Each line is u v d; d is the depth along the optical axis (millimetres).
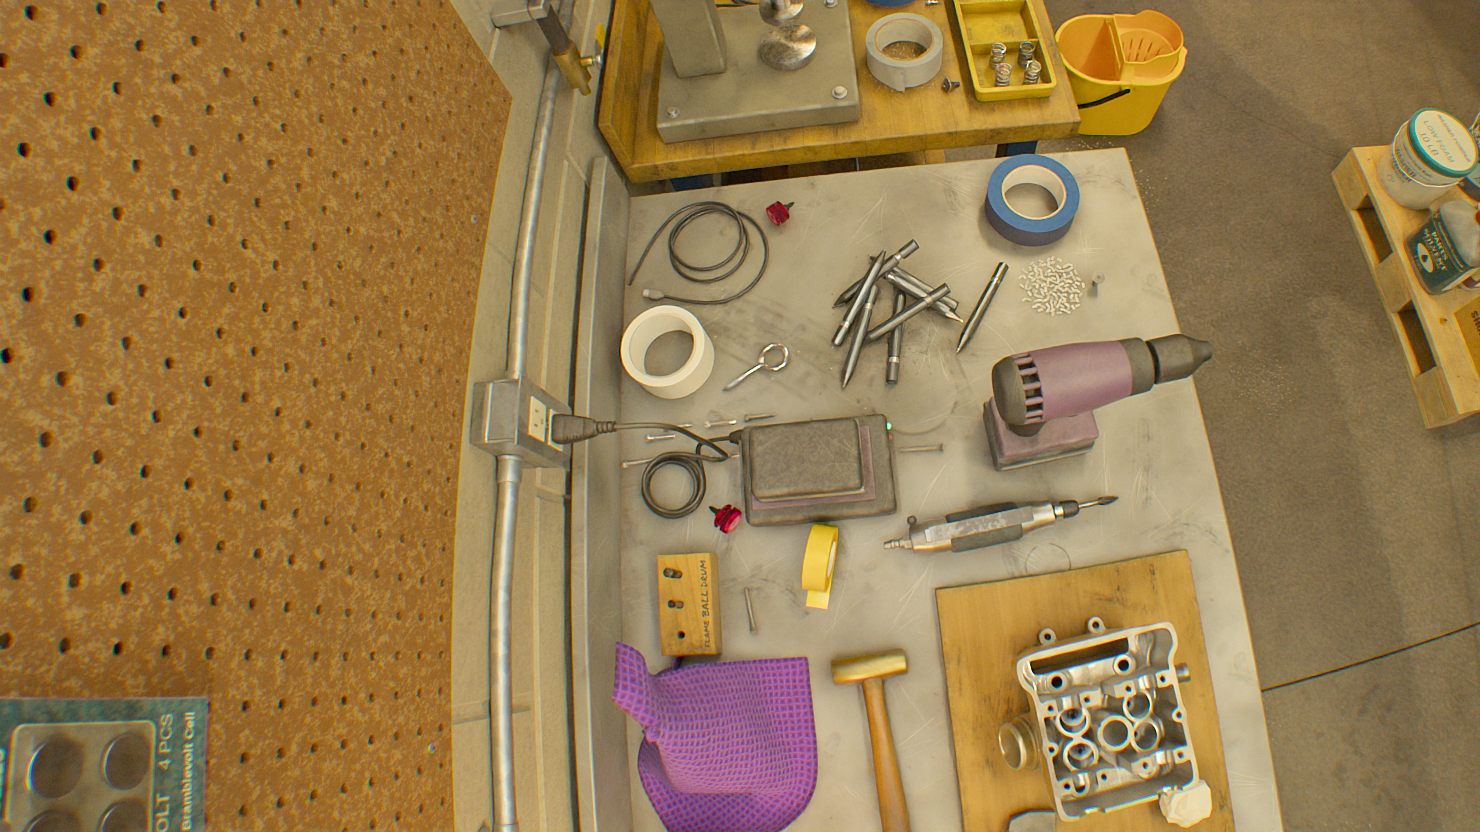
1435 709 1338
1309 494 1598
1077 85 1900
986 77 1052
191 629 238
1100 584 733
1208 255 1895
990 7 1102
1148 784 580
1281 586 1505
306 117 365
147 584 221
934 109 1032
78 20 209
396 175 460
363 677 344
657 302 909
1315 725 1355
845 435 722
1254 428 1679
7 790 121
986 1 1091
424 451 458
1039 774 647
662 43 1109
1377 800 1261
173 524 242
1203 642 698
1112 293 898
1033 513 747
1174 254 1899
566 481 744
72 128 209
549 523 686
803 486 700
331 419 366
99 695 184
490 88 613
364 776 320
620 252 914
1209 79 2171
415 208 482
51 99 201
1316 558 1528
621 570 762
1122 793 574
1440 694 1353
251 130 319
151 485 234
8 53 178
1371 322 1790
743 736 614
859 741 679
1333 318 1800
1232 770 644
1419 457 1617
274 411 320
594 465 738
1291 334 1785
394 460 421
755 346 880
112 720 165
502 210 674
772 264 929
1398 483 1592
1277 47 2235
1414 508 1561
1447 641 1407
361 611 358
